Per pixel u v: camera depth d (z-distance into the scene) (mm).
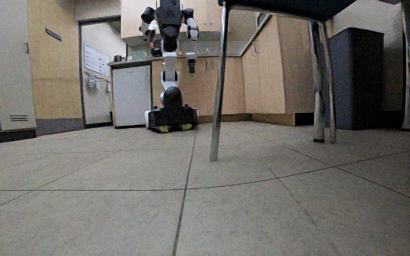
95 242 110
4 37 909
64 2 1792
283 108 943
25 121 1081
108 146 592
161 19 1112
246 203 173
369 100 608
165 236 123
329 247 93
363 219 113
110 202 176
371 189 156
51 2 1494
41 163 348
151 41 1693
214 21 1959
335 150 342
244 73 1725
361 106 607
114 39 3282
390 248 81
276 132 745
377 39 567
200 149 488
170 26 1076
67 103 1854
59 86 1706
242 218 145
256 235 119
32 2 1265
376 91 606
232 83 1790
